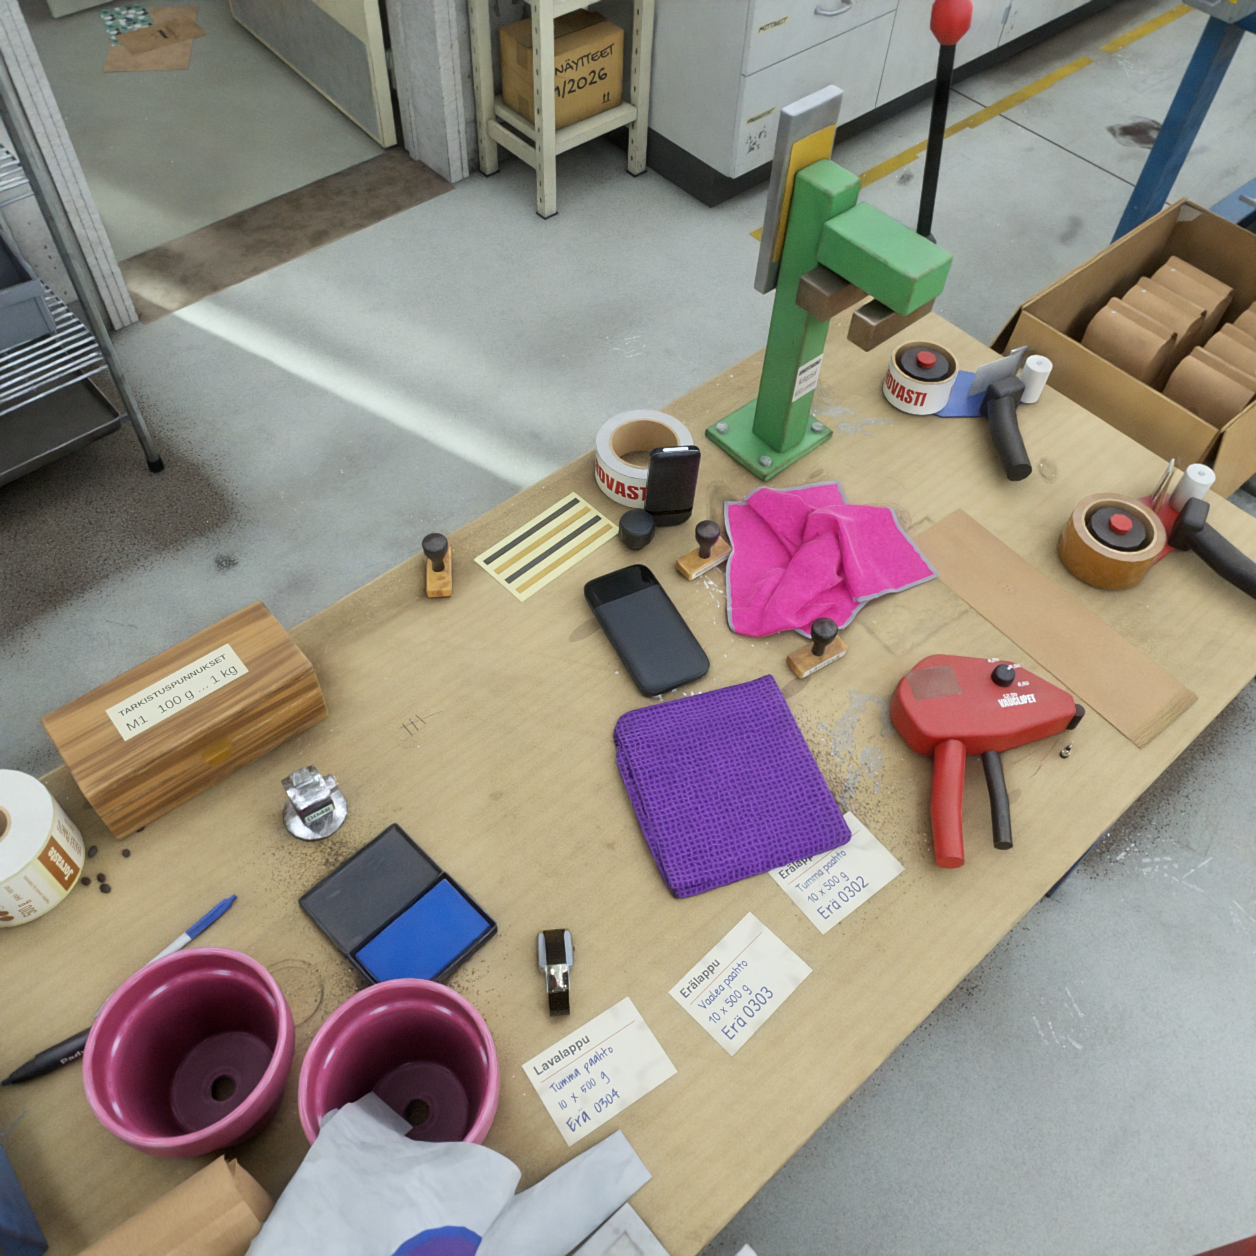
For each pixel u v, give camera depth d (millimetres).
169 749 995
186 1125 882
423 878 1022
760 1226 1638
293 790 1008
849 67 3043
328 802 1018
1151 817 2058
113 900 1002
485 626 1195
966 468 1361
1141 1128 1738
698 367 2741
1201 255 1676
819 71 2967
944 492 1336
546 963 975
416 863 1030
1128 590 1257
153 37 3565
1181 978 1881
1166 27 3866
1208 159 3380
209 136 3254
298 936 989
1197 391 1544
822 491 1325
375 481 2479
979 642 1207
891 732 1136
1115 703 1163
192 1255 668
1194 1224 1661
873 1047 951
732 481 1334
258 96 3390
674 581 1241
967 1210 1661
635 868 1039
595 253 2995
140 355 2692
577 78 2903
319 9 3121
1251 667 1201
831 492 1324
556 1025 952
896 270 1048
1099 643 1209
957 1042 1805
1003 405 1366
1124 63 3707
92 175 3119
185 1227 669
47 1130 889
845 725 1139
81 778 972
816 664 1163
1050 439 1397
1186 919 1944
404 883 1018
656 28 2927
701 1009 963
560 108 2932
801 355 1227
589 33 2887
